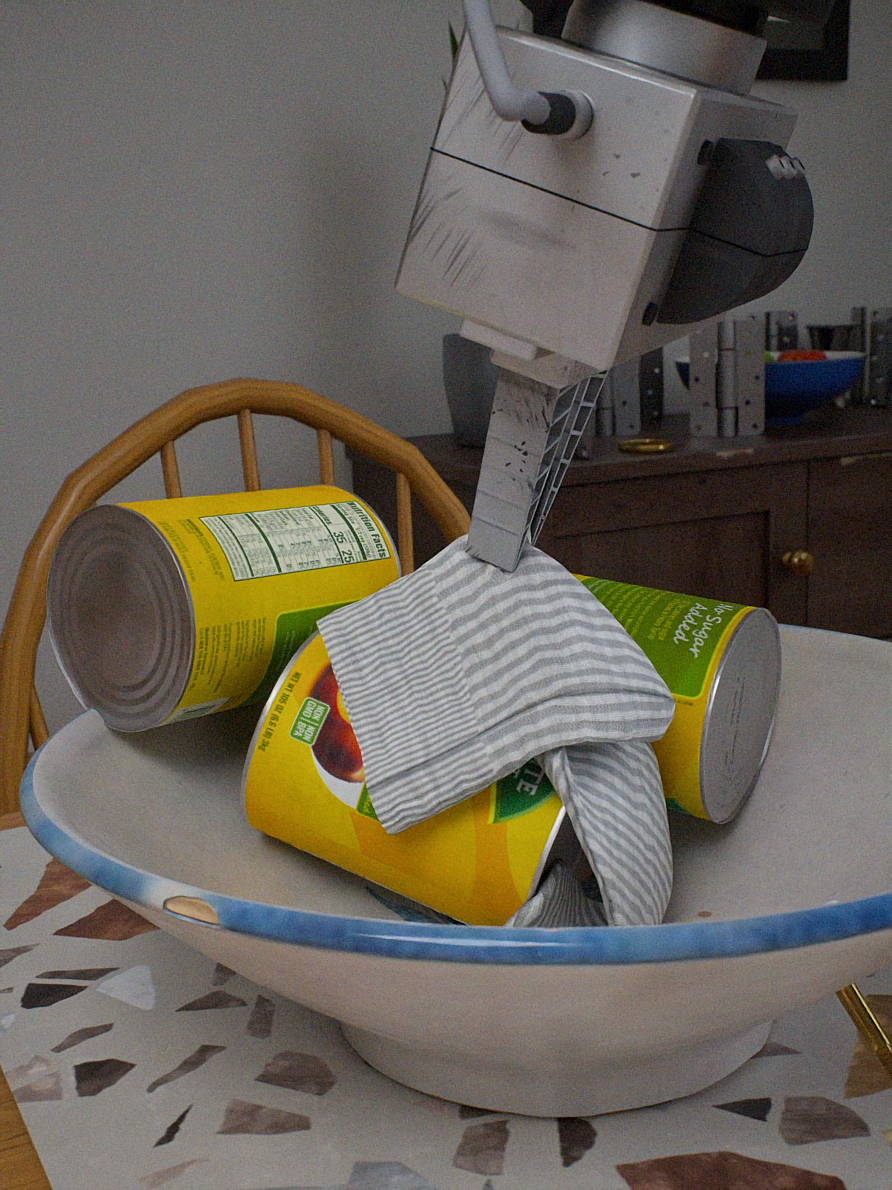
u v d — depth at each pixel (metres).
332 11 1.869
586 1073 0.411
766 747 0.546
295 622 0.502
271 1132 0.420
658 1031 0.363
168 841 0.471
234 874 0.483
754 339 1.805
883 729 0.522
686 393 2.201
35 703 0.929
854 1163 0.394
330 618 0.470
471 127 0.365
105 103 1.764
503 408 0.428
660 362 2.038
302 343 1.922
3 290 1.747
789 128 0.454
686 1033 0.370
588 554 1.657
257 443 1.916
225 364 1.881
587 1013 0.344
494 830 0.450
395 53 1.915
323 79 1.878
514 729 0.435
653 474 1.655
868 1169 0.392
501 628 0.450
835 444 1.763
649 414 2.063
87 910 0.577
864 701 0.537
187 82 1.803
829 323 2.169
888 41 2.261
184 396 0.967
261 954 0.347
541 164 0.361
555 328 0.370
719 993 0.340
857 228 2.293
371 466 1.901
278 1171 0.401
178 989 0.508
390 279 1.962
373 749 0.456
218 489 1.903
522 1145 0.408
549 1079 0.413
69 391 1.799
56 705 1.854
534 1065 0.406
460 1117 0.423
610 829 0.440
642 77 0.347
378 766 0.451
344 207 1.917
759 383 1.814
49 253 1.763
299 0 1.848
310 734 0.468
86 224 1.777
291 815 0.476
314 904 0.497
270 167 1.866
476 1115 0.424
